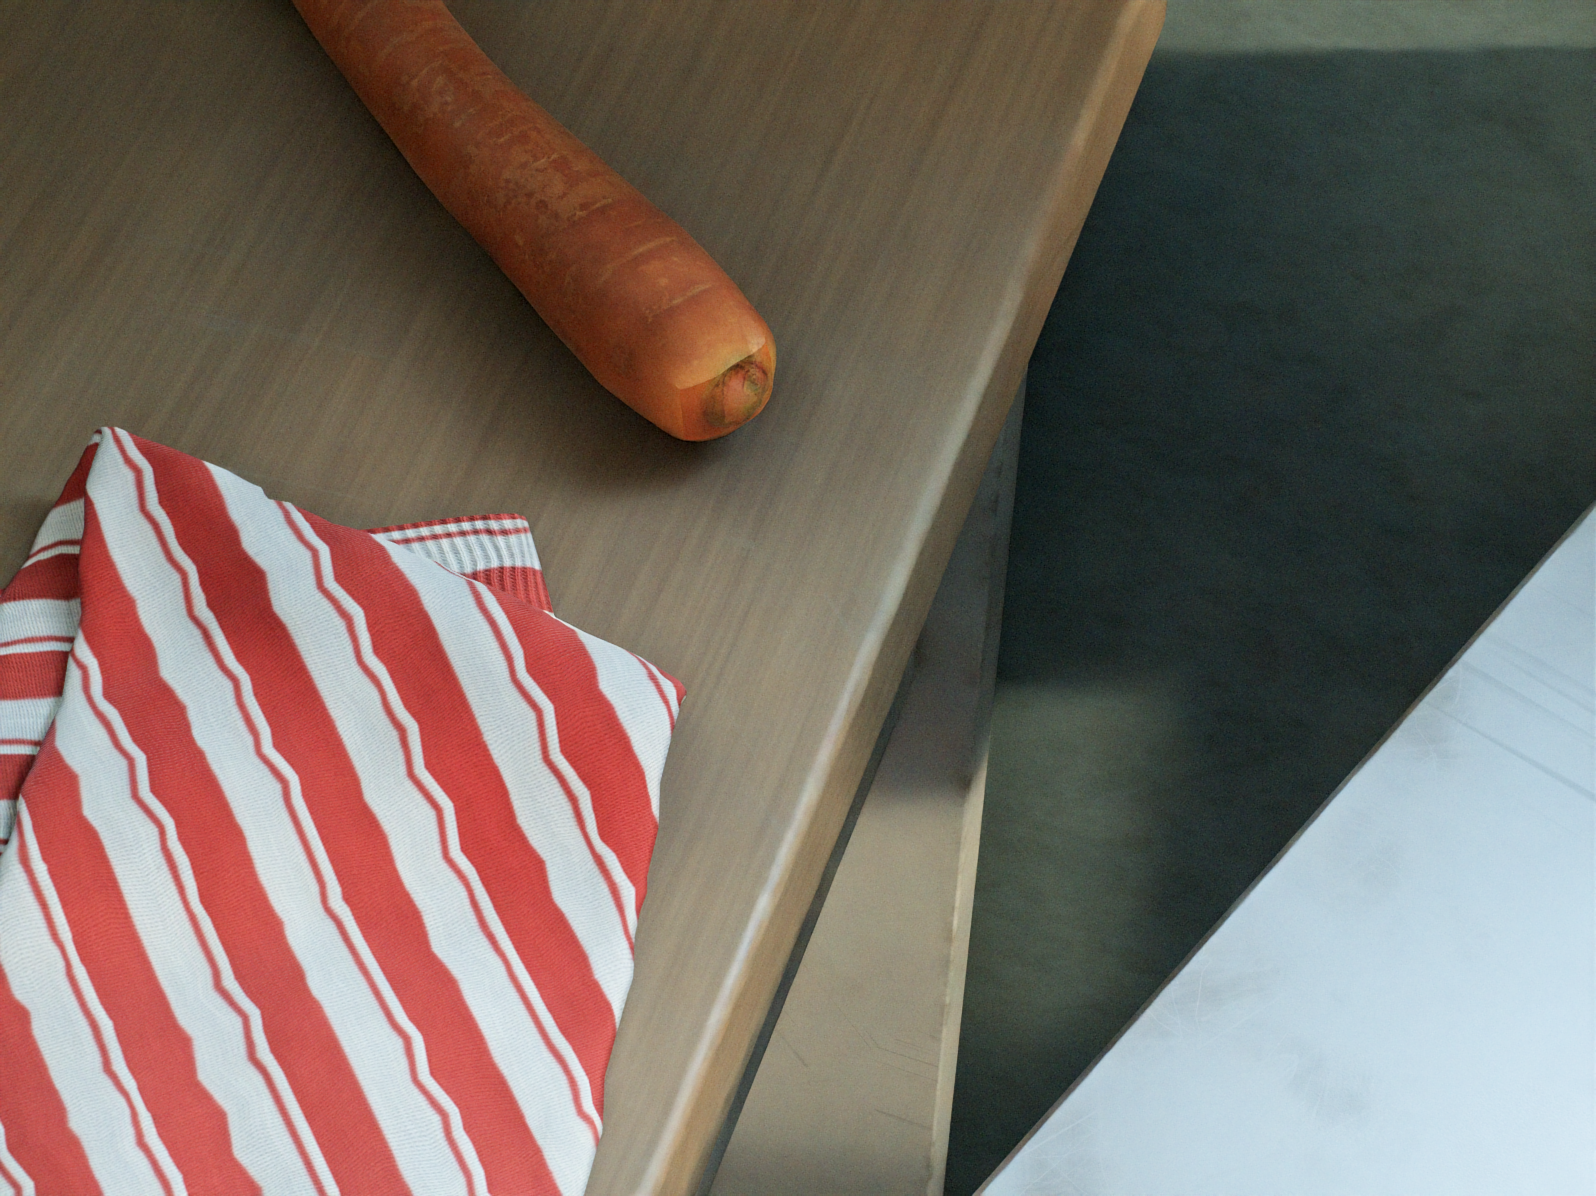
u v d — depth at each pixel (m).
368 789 0.645
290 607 0.660
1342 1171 0.622
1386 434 0.911
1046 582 0.979
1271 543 0.947
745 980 0.638
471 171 0.716
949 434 0.708
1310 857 0.659
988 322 0.725
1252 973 0.645
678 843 0.651
